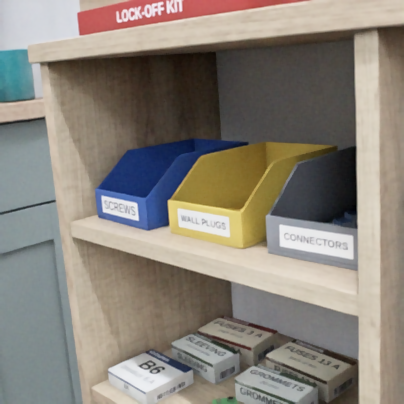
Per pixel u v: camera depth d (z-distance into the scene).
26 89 1.125
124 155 0.750
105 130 0.750
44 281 1.175
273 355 0.763
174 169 0.675
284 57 0.785
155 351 0.815
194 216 0.612
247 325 0.855
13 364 1.146
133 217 0.676
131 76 0.769
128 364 0.784
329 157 0.614
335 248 0.503
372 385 0.448
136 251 0.639
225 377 0.770
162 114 0.812
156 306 0.843
